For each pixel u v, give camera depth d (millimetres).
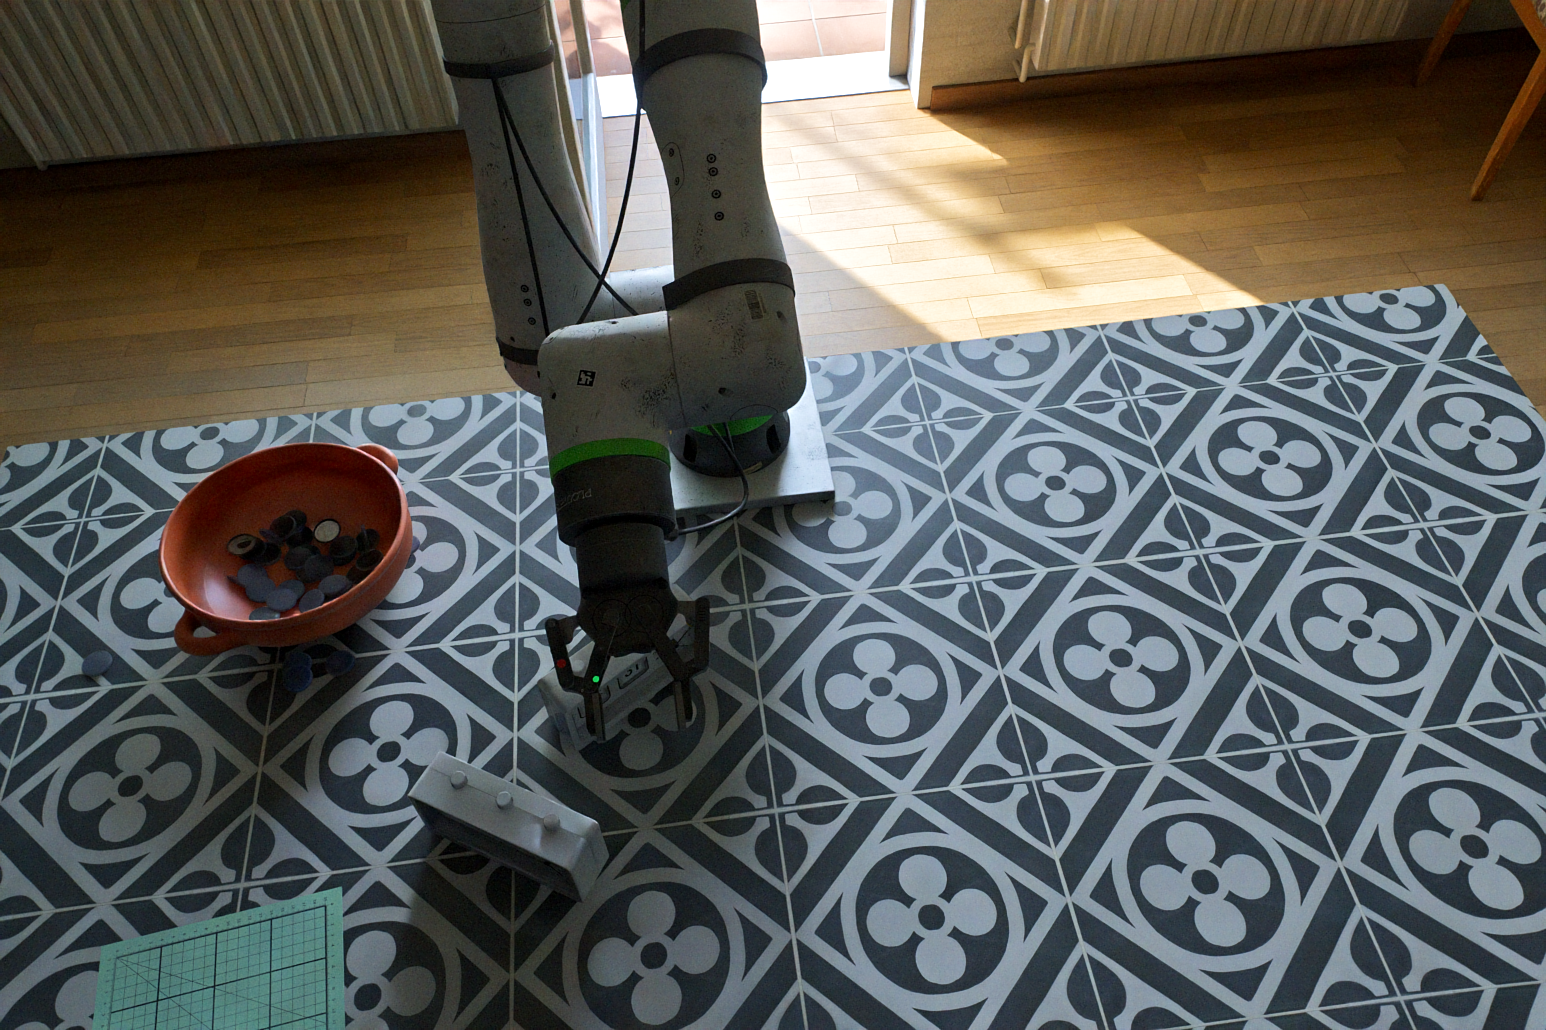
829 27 3399
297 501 1419
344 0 2624
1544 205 2793
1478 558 1341
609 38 3408
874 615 1321
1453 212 2791
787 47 3342
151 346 2670
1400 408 1484
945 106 3122
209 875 1165
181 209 2977
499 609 1345
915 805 1180
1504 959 1073
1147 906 1112
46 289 2804
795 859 1151
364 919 1132
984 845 1153
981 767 1203
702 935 1109
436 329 2673
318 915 1133
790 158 3025
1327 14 2902
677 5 1028
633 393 992
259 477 1397
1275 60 3123
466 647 1315
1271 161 2936
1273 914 1104
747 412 1024
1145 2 2832
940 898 1123
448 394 2545
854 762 1211
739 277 998
